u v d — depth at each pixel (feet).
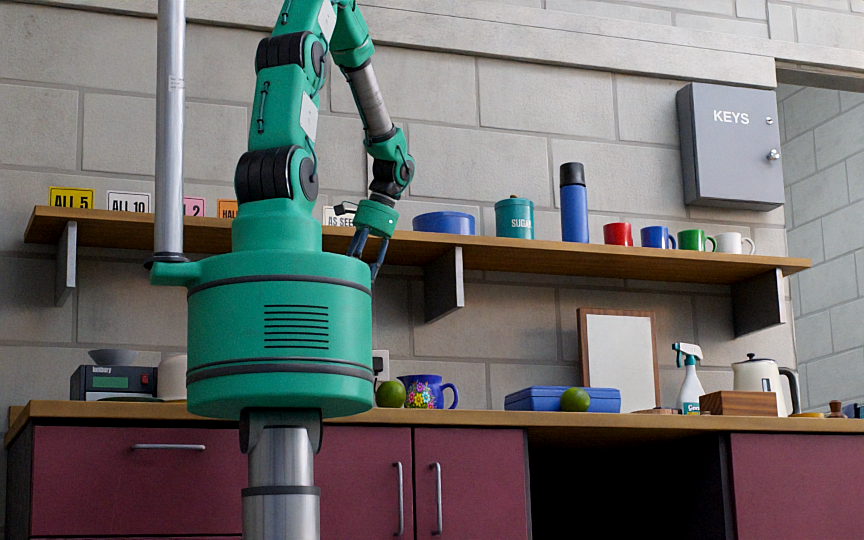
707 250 14.136
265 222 8.673
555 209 13.632
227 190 12.498
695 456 11.808
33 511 9.438
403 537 10.306
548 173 13.691
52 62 12.188
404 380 11.650
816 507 11.605
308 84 9.219
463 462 10.597
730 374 13.920
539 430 11.098
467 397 12.878
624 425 11.088
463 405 12.847
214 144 12.546
